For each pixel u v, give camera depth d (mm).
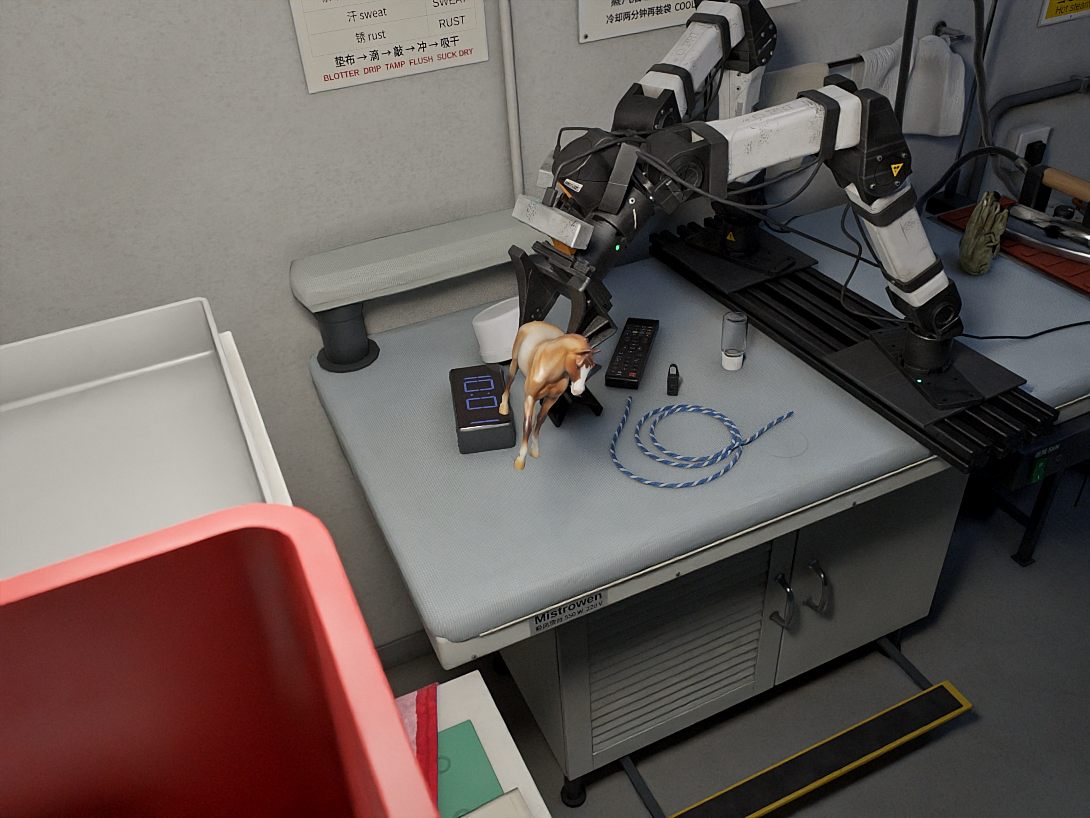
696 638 1623
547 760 1895
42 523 552
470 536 1155
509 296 1702
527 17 1435
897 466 1278
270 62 1311
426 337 1546
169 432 619
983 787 1793
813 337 1417
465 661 1112
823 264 1672
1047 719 1905
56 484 581
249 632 318
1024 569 2236
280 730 346
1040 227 1663
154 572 291
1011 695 1955
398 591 1991
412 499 1218
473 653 1110
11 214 1274
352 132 1415
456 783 987
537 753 1909
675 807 1797
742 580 1579
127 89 1252
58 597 281
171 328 676
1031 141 2028
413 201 1519
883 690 1983
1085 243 1617
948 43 1721
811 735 1906
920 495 1673
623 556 1128
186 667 314
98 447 610
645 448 1267
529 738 1938
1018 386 1272
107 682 303
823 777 1673
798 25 1653
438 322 1584
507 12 1396
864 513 1625
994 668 2012
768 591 1628
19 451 611
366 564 1909
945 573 2240
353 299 1403
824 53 1710
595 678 1550
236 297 1478
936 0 1755
